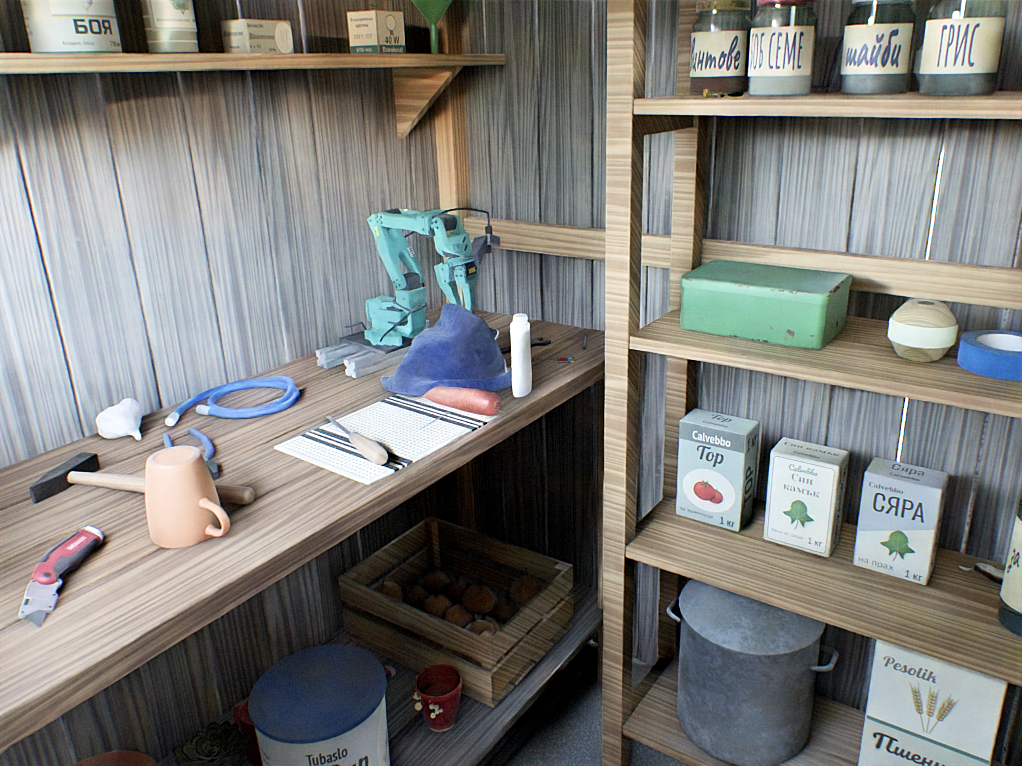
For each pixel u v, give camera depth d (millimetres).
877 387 1165
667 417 1668
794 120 1435
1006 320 1346
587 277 1767
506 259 1870
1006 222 1303
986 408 1093
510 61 1710
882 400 1496
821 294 1242
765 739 1516
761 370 1254
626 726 1646
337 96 1565
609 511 1498
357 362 1476
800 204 1473
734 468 1505
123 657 803
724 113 1168
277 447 1209
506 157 1787
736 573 1419
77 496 1087
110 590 886
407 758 1483
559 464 1968
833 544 1468
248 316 1484
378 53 1456
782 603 1357
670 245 1603
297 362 1572
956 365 1202
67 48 1020
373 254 1718
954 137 1308
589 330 1723
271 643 1671
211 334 1425
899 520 1362
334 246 1624
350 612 1753
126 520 1025
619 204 1300
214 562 932
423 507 2012
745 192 1520
